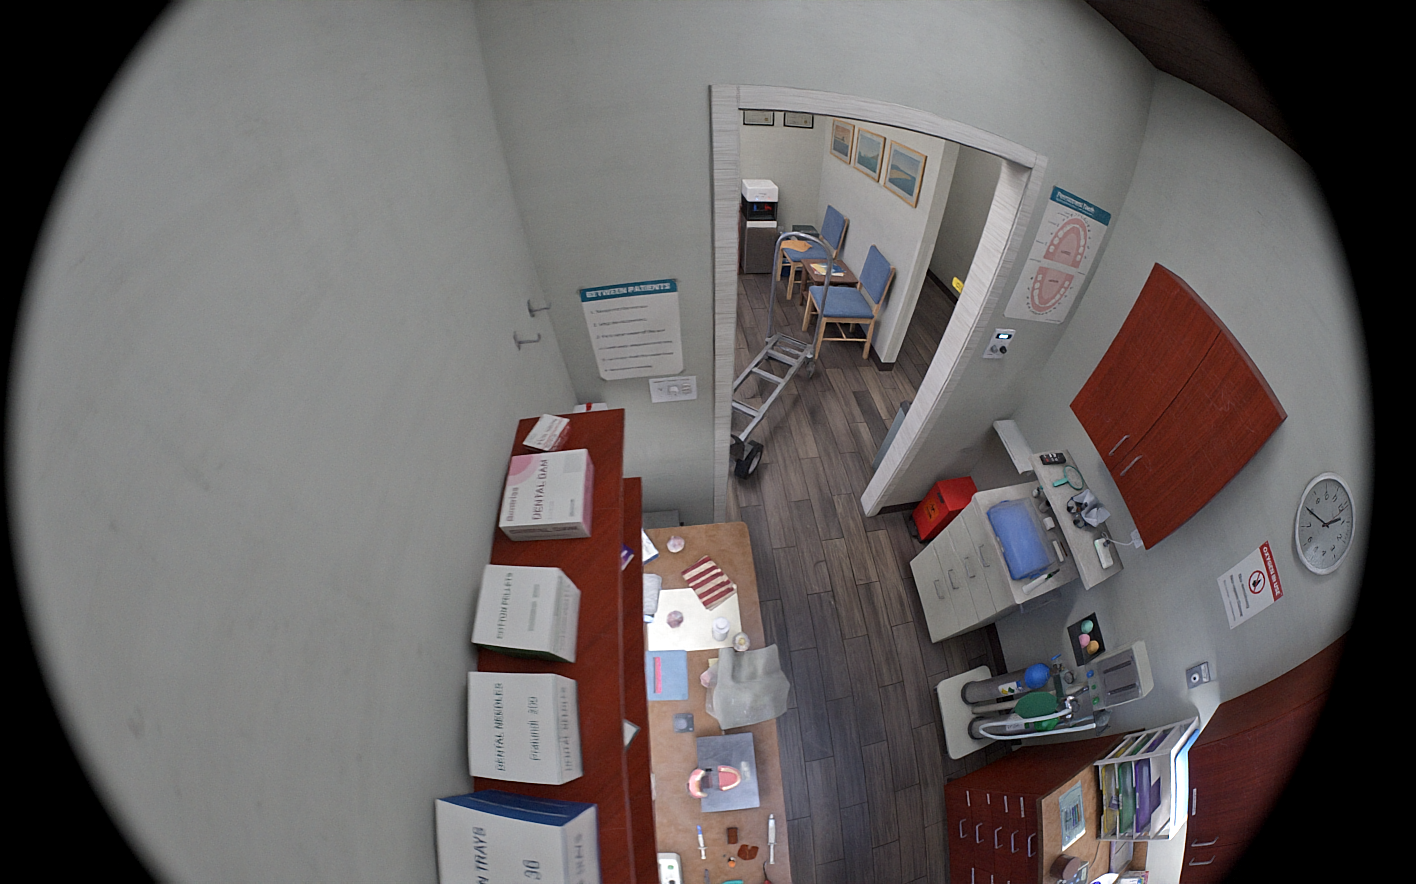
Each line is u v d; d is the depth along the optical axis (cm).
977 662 169.9
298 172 20.0
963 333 125.2
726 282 105.5
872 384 305.7
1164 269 47.8
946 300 391.8
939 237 382.6
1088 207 72.2
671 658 112.9
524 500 65.6
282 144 16.2
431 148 43.3
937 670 172.0
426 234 47.1
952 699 150.9
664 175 80.9
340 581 29.7
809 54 56.0
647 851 52.0
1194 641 44.6
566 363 125.5
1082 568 93.7
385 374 40.7
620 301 109.1
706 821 81.4
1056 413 131.2
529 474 69.0
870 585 207.7
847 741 156.5
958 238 347.9
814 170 348.7
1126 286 78.1
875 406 290.8
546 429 78.5
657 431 156.5
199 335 13.3
